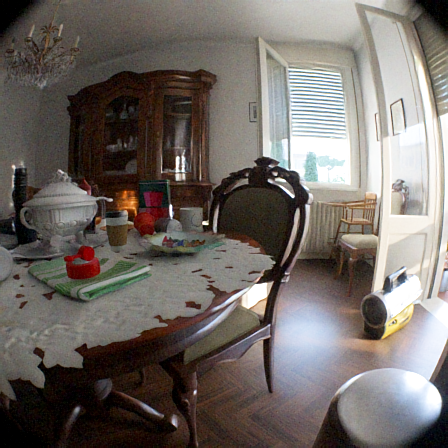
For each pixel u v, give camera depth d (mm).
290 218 956
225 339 807
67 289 358
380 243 1711
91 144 3084
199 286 447
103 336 266
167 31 2775
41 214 554
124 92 2947
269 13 2362
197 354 725
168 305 368
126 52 3218
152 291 418
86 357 242
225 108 3282
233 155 3357
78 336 253
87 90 2957
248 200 1122
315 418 837
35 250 616
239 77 3195
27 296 338
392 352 1199
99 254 636
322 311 1886
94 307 340
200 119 3044
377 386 426
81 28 2255
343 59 2903
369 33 1469
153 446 695
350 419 353
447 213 1682
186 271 527
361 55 2674
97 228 1052
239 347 813
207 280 480
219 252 682
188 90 2989
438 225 1711
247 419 879
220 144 3358
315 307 1967
